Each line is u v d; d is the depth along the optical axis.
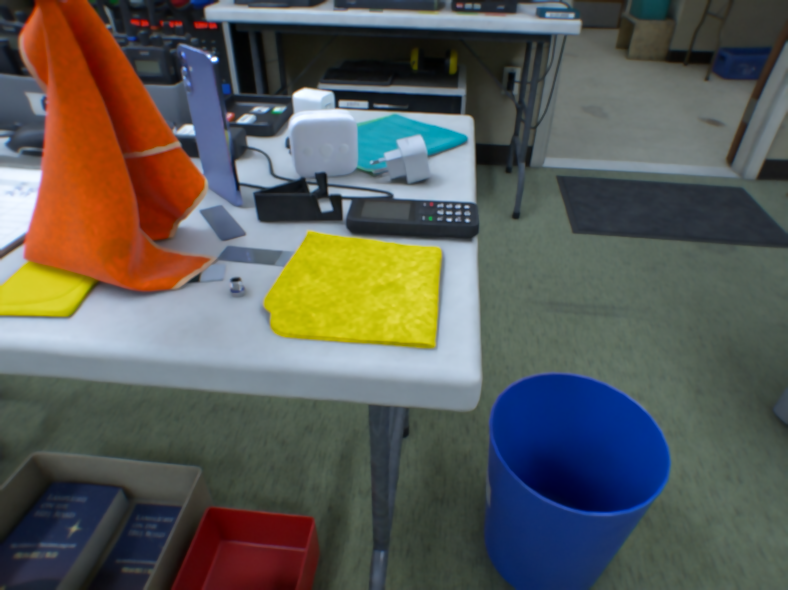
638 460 0.915
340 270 0.474
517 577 0.936
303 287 0.452
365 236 0.542
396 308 0.431
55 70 0.396
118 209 0.432
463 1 1.708
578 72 4.101
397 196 0.619
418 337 0.404
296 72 2.420
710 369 1.447
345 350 0.401
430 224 0.529
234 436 1.235
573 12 1.646
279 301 0.435
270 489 1.125
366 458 1.192
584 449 1.029
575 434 1.024
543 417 1.017
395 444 0.968
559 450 1.058
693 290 1.751
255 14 1.719
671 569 1.001
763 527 1.077
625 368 1.445
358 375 0.391
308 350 0.400
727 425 1.288
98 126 0.414
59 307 0.430
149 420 1.267
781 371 1.445
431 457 1.197
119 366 0.407
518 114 2.265
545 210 2.201
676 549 1.033
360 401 0.407
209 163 0.591
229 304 0.444
